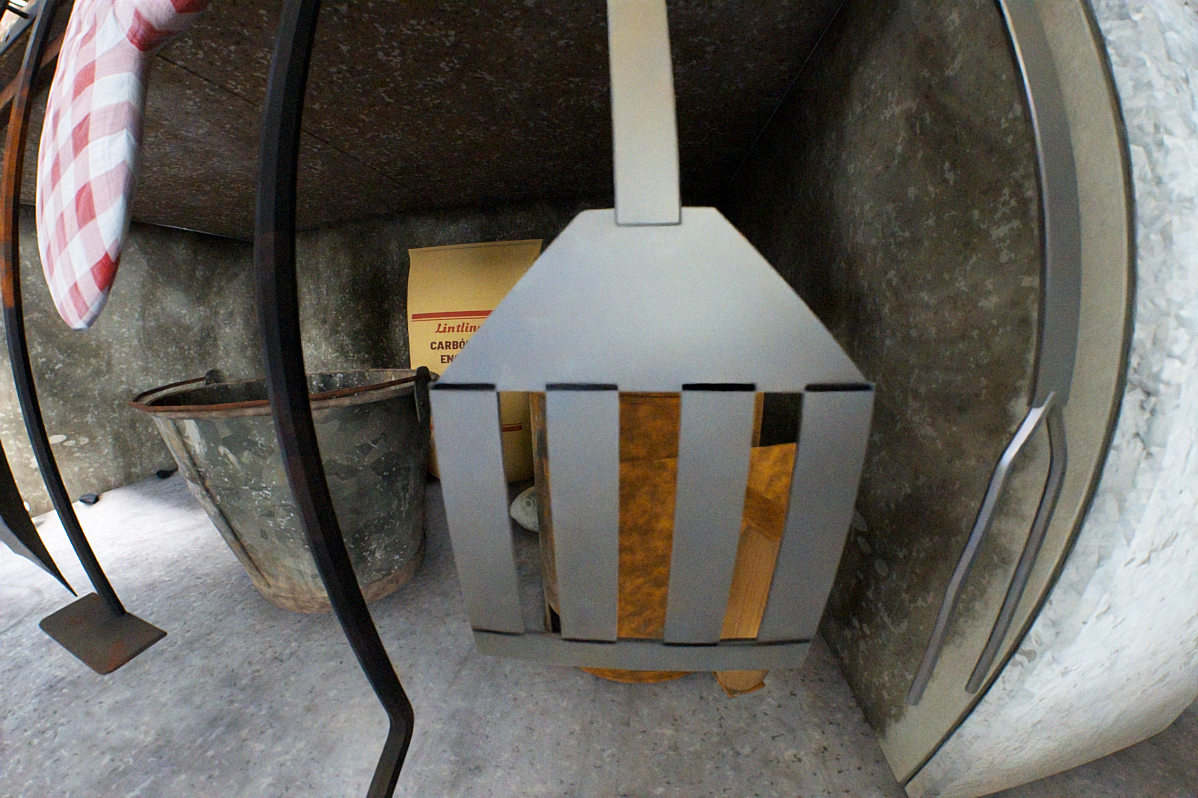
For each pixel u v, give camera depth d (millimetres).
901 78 172
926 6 128
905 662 176
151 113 263
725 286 69
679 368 73
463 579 89
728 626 158
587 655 90
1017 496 128
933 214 178
